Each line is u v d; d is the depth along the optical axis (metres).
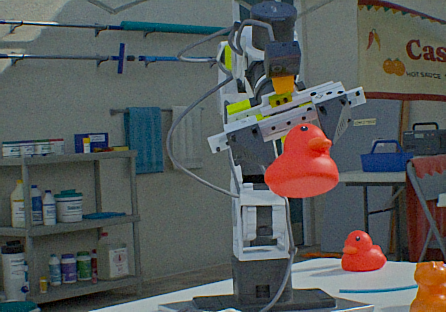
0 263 5.771
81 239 6.276
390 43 5.757
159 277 6.825
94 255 6.145
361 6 5.899
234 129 1.212
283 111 1.234
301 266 1.979
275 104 1.226
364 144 7.639
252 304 1.478
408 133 7.190
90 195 6.343
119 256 6.049
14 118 5.873
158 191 6.832
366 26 5.884
